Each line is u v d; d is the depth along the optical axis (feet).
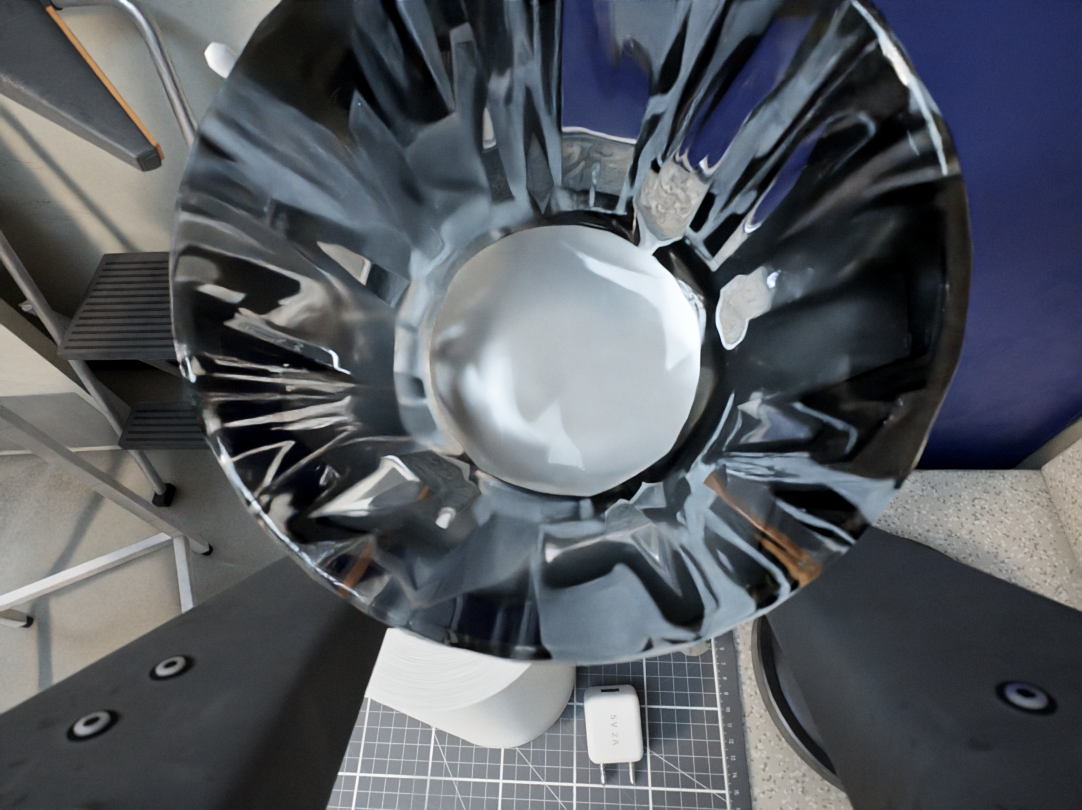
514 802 1.442
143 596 4.896
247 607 0.271
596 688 1.465
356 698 0.267
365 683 0.279
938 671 0.196
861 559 0.268
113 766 0.186
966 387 1.525
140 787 0.178
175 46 3.356
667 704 1.514
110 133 0.409
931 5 0.806
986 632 0.213
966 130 0.951
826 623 0.231
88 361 5.953
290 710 0.211
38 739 0.200
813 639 0.239
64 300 5.214
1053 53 0.850
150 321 4.203
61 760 0.190
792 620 0.262
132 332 4.165
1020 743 0.166
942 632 0.215
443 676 0.869
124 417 5.155
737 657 1.559
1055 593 1.571
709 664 1.549
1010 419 1.640
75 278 4.975
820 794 1.408
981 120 0.936
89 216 4.409
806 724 1.433
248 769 0.186
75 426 5.188
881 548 0.275
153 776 0.181
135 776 0.181
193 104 3.642
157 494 5.210
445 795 1.460
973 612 0.224
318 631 0.250
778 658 1.504
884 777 0.188
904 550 0.272
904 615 0.226
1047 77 0.878
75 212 4.383
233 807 0.175
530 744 1.496
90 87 0.405
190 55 3.395
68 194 4.249
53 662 4.705
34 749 0.196
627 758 1.401
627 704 1.405
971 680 0.191
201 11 3.197
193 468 5.414
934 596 0.236
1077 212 1.071
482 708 0.907
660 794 1.426
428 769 1.488
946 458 1.835
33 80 0.394
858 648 0.213
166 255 4.497
